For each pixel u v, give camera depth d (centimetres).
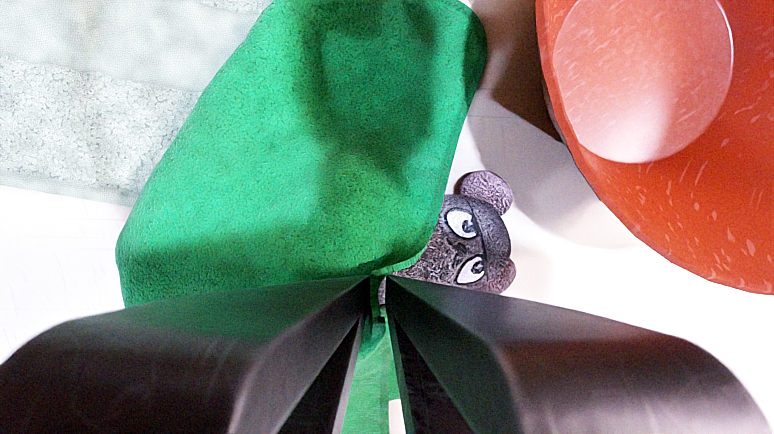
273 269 9.7
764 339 14.5
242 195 10.6
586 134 12.5
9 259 12.6
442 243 10.8
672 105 12.5
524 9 12.1
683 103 12.5
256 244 10.1
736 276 7.6
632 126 12.5
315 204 10.0
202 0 11.3
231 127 10.6
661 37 12.1
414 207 10.5
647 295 14.0
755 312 14.3
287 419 5.6
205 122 10.4
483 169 12.9
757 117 11.6
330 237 9.6
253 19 11.4
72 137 11.7
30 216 12.4
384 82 11.8
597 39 12.0
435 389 6.3
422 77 12.0
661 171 12.1
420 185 10.9
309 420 5.6
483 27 11.9
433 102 12.1
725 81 12.4
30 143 11.7
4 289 12.8
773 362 14.7
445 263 10.9
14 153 11.7
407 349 7.2
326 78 11.4
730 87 12.4
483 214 11.2
